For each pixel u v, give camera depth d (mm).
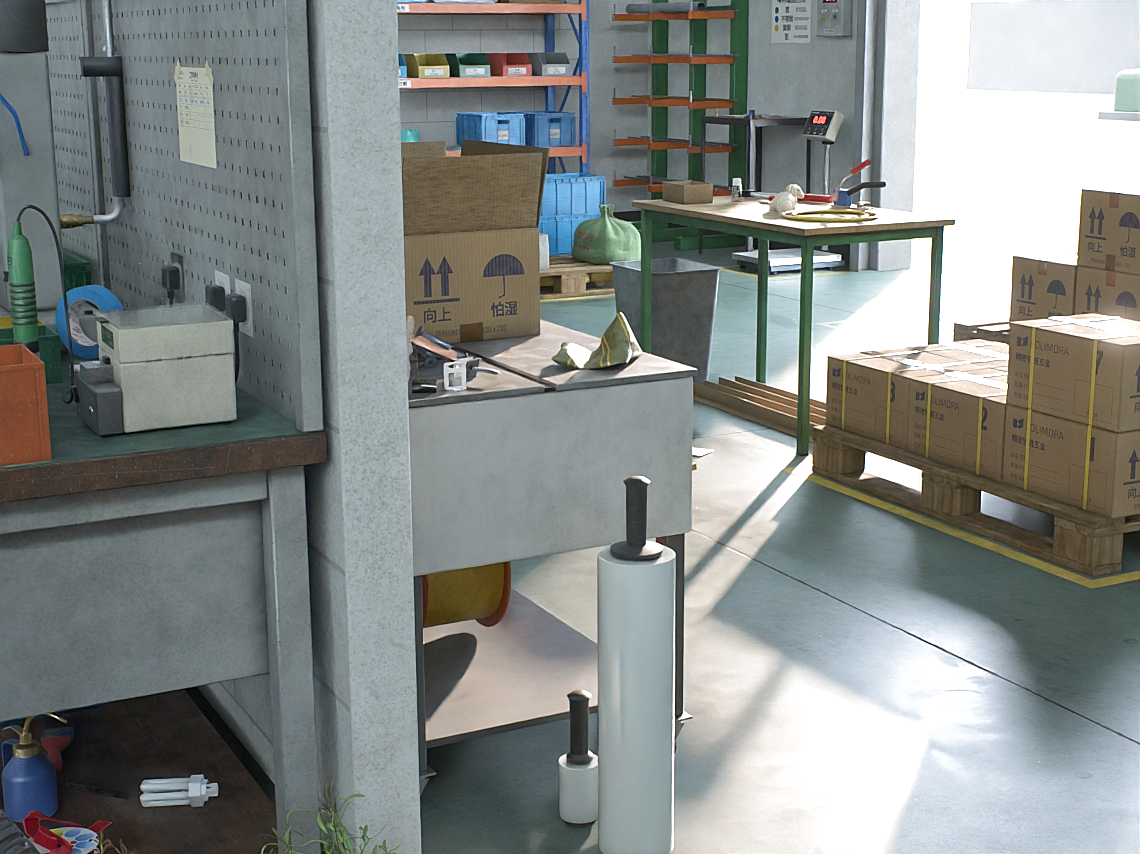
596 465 2869
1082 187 15176
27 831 2415
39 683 2213
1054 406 4289
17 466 2073
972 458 4590
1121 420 4103
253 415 2346
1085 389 4186
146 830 2480
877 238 5370
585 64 10970
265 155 2291
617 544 2637
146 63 2829
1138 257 6270
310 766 2366
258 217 2352
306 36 2134
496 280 3201
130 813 2535
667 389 2906
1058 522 4249
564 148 11021
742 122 9993
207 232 2600
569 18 11083
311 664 2336
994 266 9903
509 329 3235
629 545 2616
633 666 2607
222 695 2972
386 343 2246
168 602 2274
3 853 970
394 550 2312
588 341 3198
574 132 11077
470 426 2743
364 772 2357
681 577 3010
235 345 2468
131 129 2978
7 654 2186
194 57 2558
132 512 2186
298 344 2212
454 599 3227
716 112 10342
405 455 2291
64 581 2202
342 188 2175
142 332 2203
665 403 2910
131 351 2202
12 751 2761
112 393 2202
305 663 2332
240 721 2879
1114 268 6384
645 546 2616
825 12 9807
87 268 3459
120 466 2131
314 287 2205
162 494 2200
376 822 2382
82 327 2825
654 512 2944
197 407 2262
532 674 3151
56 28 3477
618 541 2921
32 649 2200
